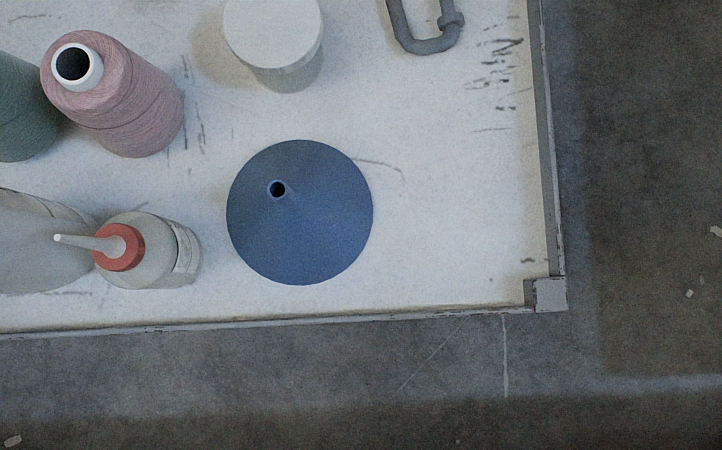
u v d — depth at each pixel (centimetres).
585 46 125.0
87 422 119.8
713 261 120.4
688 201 121.6
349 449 118.4
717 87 123.6
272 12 41.5
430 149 47.5
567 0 126.0
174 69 48.6
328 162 45.2
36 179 47.9
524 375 119.0
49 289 46.0
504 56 48.1
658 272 120.4
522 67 48.0
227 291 46.8
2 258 35.5
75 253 43.1
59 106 38.1
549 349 119.4
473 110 47.8
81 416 120.0
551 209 44.8
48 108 45.4
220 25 48.8
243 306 46.7
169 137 46.0
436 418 118.6
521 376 119.0
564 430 117.9
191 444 119.0
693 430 117.4
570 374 118.9
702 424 117.5
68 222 41.9
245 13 41.5
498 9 48.5
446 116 47.8
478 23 48.4
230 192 46.6
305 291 46.7
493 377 119.1
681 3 125.4
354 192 45.3
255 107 48.1
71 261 43.2
